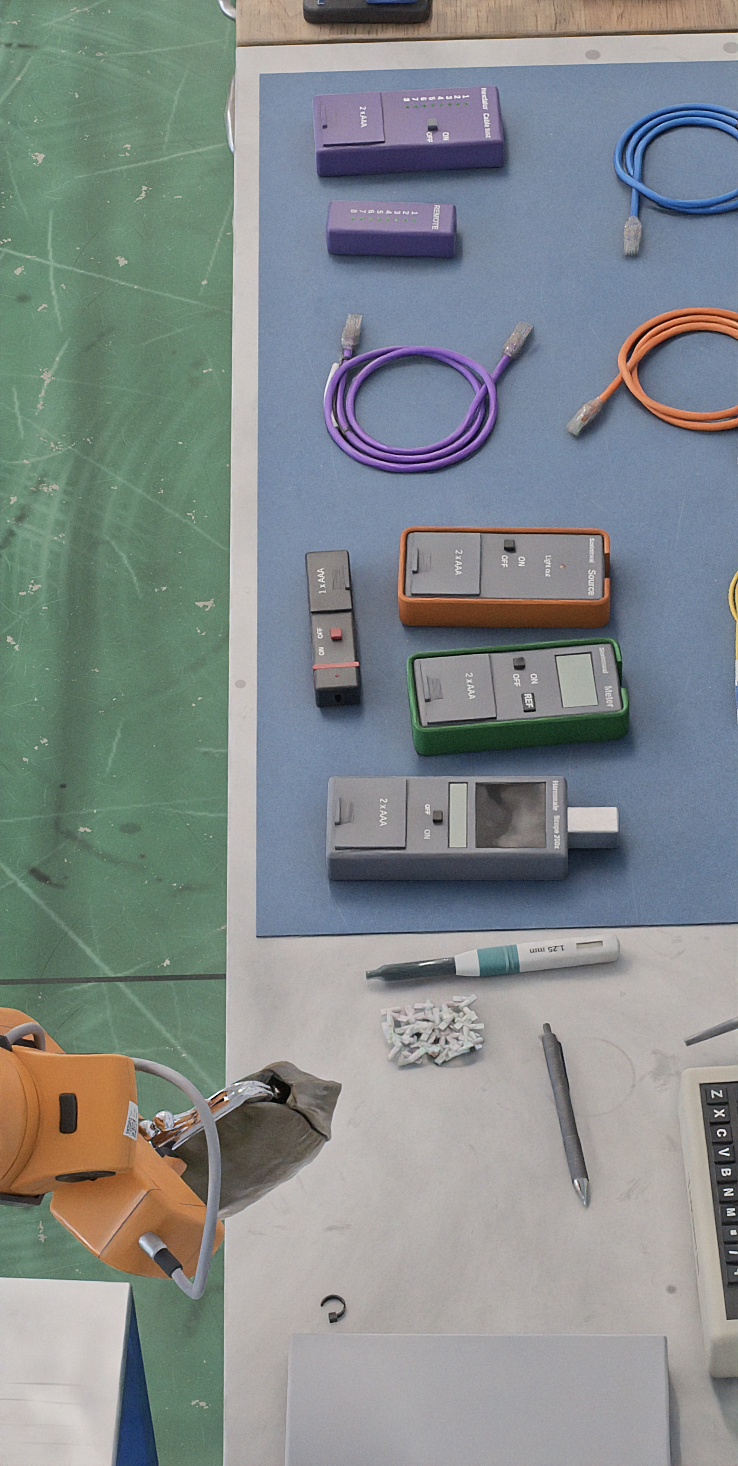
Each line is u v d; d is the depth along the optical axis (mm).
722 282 3043
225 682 3765
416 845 2680
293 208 3106
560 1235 2524
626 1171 2553
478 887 2694
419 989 2645
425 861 2679
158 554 3867
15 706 3754
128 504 3908
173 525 3889
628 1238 2521
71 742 3725
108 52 4321
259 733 2781
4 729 3737
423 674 2772
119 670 3777
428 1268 2512
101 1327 2695
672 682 2800
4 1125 2102
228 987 2651
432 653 2785
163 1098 3475
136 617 3818
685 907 2679
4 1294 2713
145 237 4139
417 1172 2557
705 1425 2436
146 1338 3326
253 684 2811
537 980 2647
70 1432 2645
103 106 4267
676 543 2880
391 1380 2423
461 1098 2591
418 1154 2565
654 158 3130
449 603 2815
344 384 2981
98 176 4199
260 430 2960
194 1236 2178
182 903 3606
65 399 3998
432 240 3051
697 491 2911
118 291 4091
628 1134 2570
